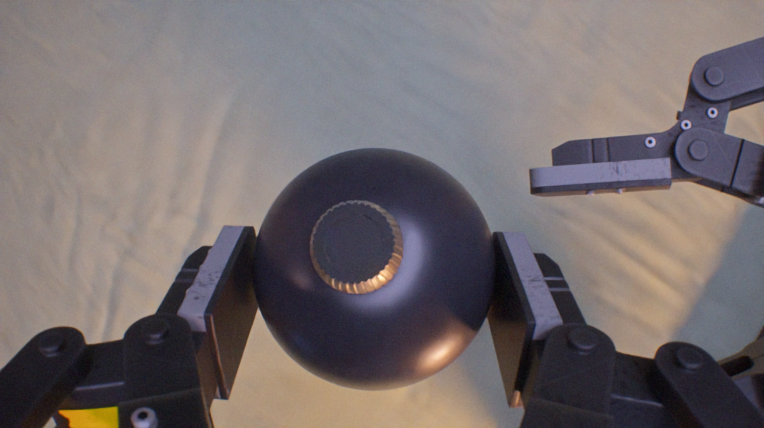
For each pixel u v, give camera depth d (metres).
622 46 0.386
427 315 0.104
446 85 0.392
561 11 0.389
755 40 0.110
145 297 0.400
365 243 0.093
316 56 0.398
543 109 0.388
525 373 0.099
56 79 0.409
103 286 0.402
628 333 0.381
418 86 0.393
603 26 0.387
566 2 0.389
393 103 0.394
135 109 0.404
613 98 0.386
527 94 0.389
